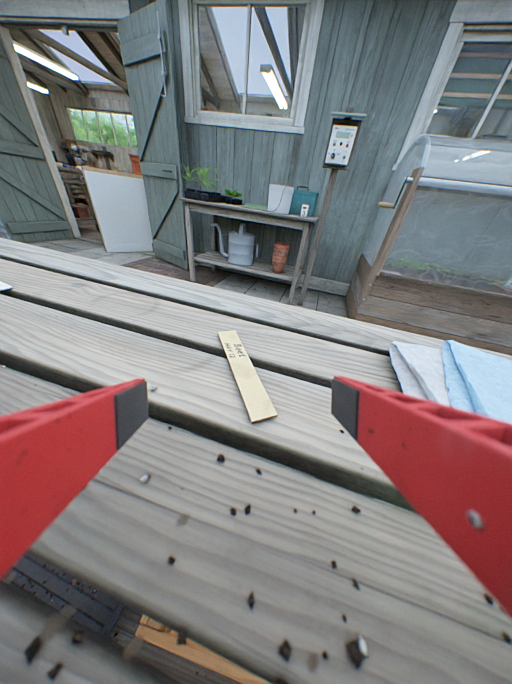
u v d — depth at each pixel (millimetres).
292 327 232
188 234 2123
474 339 1679
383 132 1816
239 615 70
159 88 1854
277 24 3206
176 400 135
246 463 109
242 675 278
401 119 1750
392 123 1770
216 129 2112
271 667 63
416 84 1639
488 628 75
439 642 71
